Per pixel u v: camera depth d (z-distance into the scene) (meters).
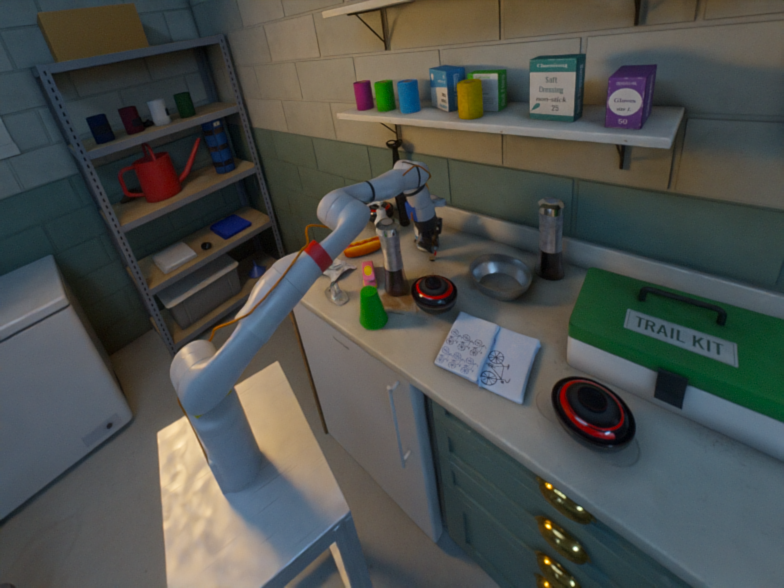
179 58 2.318
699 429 0.663
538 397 0.764
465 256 1.223
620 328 0.740
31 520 1.502
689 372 0.646
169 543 0.664
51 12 1.593
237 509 0.694
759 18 0.679
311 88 1.732
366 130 1.563
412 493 1.167
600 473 0.630
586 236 1.055
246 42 1.999
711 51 0.737
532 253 1.178
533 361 0.832
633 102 0.714
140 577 1.275
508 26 0.997
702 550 0.528
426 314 1.023
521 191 1.150
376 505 1.345
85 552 1.370
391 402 0.945
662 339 0.702
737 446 0.631
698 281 0.881
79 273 2.099
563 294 1.002
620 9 0.815
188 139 2.429
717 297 0.866
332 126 1.724
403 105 1.144
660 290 0.762
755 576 0.498
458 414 0.776
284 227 2.533
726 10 0.702
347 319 1.057
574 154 0.996
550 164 1.053
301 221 2.314
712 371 0.633
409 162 1.035
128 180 2.210
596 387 0.685
